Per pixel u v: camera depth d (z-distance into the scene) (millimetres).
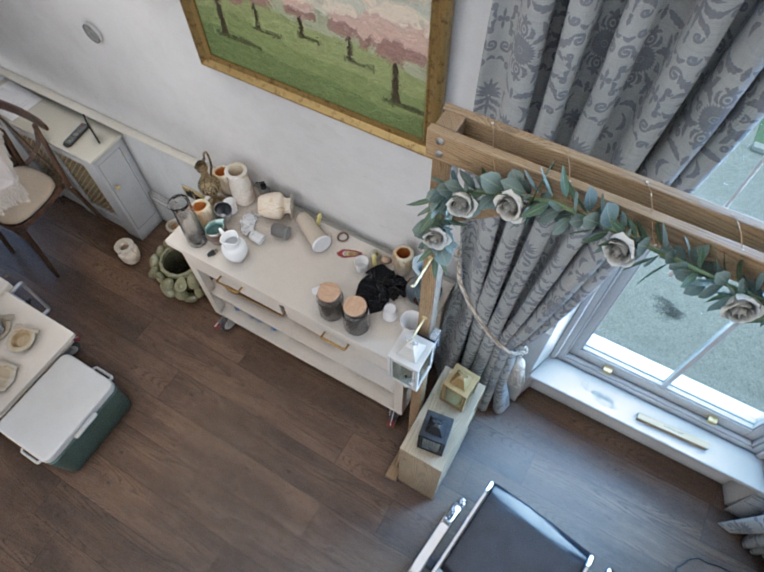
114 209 3454
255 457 2941
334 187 2405
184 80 2368
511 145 1086
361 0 1554
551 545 2311
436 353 3030
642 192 1012
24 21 2692
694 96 1195
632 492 2825
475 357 2868
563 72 1225
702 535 2721
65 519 2801
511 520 2365
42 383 2847
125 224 3574
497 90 1479
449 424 2208
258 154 2520
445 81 1629
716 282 913
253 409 3072
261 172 2631
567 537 2344
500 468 2894
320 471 2900
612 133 1409
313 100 1983
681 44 1067
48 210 3792
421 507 2804
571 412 3037
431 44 1539
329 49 1760
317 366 2995
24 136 3560
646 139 1247
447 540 2726
